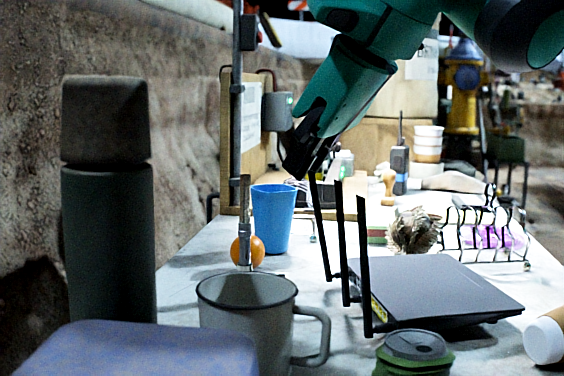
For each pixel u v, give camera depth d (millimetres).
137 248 453
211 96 3549
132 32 2273
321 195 1122
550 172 6862
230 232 1012
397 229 832
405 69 1825
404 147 1335
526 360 538
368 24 567
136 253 453
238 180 1121
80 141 426
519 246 944
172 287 736
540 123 7298
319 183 1118
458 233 796
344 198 1233
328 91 613
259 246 788
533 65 548
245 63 4515
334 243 955
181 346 365
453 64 4090
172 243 2218
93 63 1917
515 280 774
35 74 1528
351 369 529
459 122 4127
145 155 451
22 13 1456
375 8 565
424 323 570
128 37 2252
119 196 436
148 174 458
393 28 566
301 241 964
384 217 963
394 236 840
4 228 1331
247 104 1270
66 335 372
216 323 477
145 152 451
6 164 1374
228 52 3955
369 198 1329
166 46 2729
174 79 2766
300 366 505
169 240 2203
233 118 1113
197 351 359
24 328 1229
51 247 1519
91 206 432
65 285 1492
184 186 2542
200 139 3309
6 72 1375
